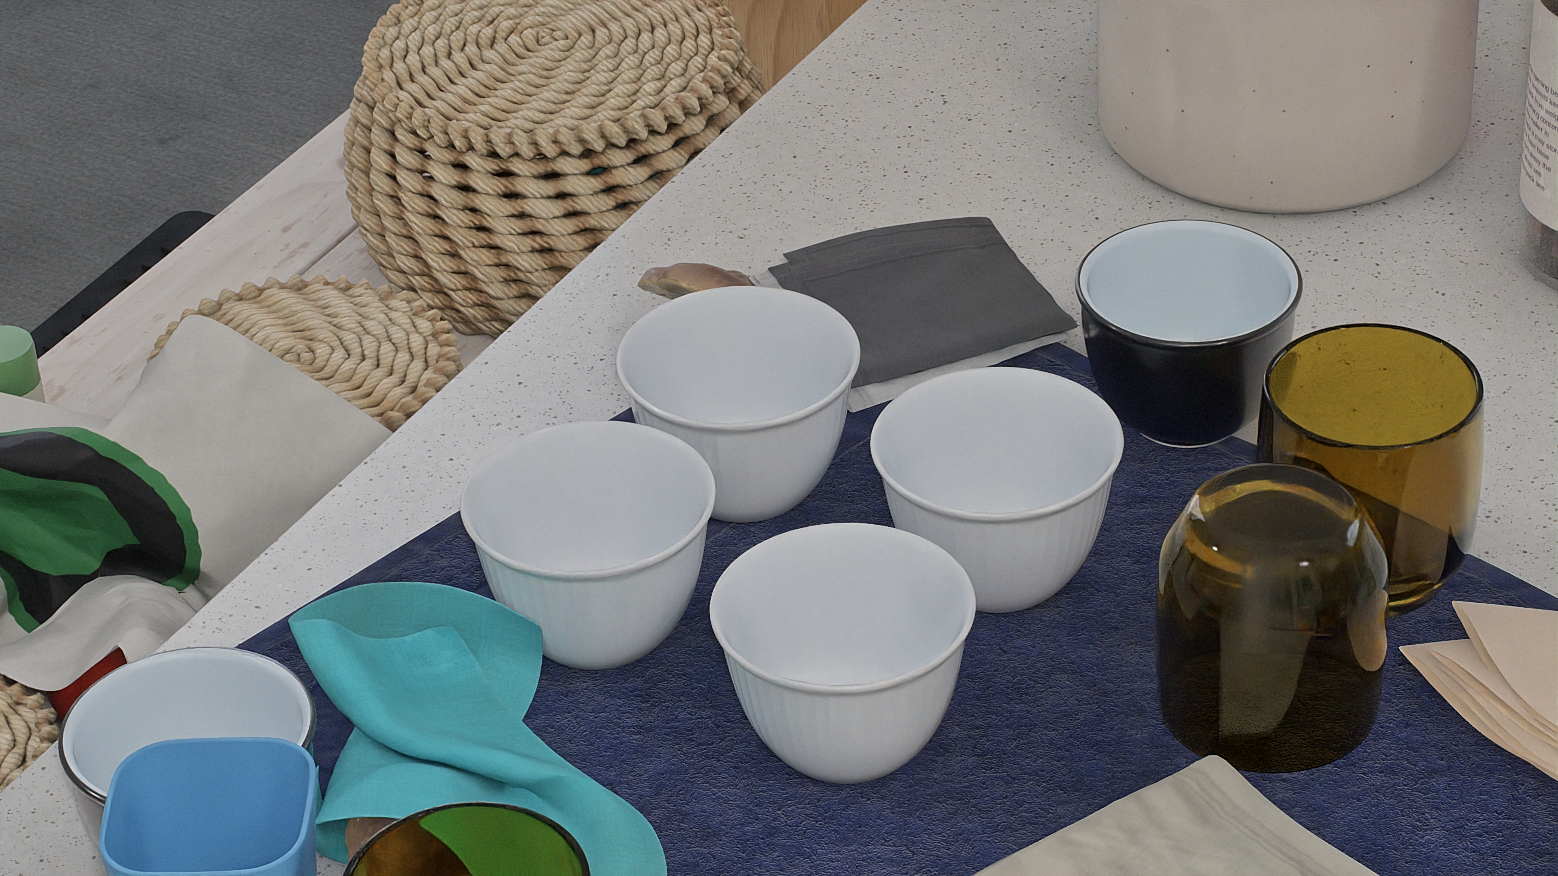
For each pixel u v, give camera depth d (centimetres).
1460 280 161.9
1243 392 149.7
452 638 142.5
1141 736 139.5
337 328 170.4
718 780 138.5
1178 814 134.7
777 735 135.9
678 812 137.3
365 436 163.2
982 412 147.4
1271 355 149.5
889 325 158.8
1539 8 155.3
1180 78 163.9
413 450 155.5
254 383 162.0
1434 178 168.1
